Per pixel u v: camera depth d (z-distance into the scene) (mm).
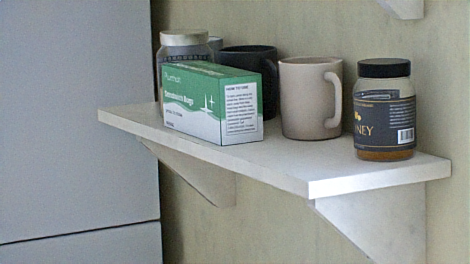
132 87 2065
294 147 1555
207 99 1596
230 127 1578
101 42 2029
